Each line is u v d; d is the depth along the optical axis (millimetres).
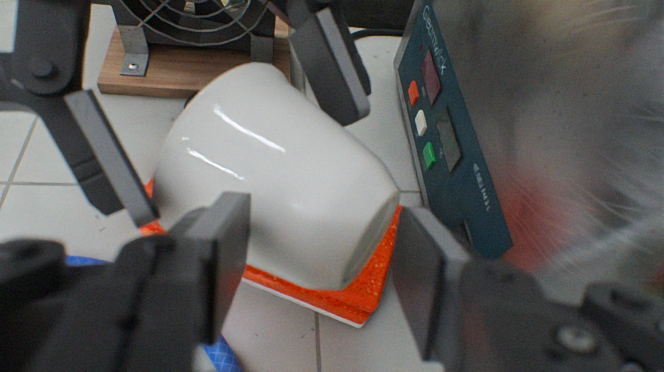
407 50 339
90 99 105
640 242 133
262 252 121
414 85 318
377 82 387
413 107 323
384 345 255
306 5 137
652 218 127
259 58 353
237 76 128
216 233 78
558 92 166
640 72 131
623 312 61
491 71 215
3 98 101
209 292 77
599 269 150
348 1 438
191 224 92
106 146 106
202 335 76
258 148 117
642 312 62
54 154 293
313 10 138
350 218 114
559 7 167
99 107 106
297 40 148
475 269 71
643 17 130
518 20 194
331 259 116
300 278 122
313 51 143
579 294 163
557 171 166
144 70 331
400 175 330
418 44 316
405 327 263
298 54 152
